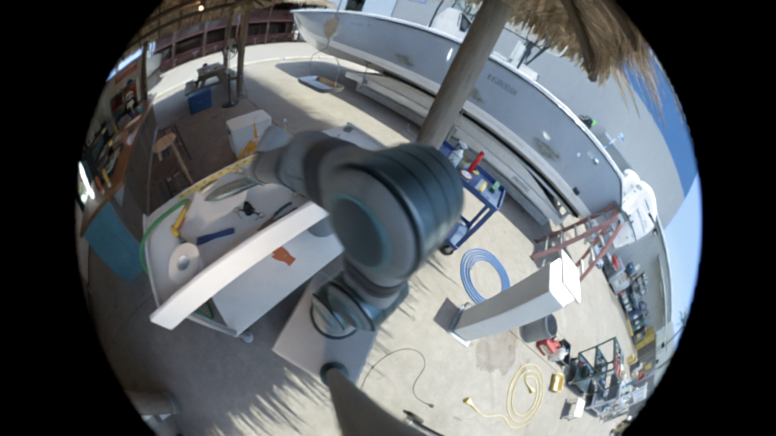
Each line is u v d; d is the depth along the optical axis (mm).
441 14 2470
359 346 534
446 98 956
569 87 7175
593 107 6520
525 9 612
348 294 248
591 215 1944
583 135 1602
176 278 357
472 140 3193
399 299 282
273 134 387
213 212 613
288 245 1317
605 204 1719
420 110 3495
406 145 156
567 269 777
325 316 381
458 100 946
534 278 1012
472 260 2131
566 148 1906
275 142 392
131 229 553
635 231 1332
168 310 274
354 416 95
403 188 113
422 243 120
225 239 578
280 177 238
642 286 2567
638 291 2824
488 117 2532
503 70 1924
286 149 203
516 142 2453
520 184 2991
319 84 1620
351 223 134
